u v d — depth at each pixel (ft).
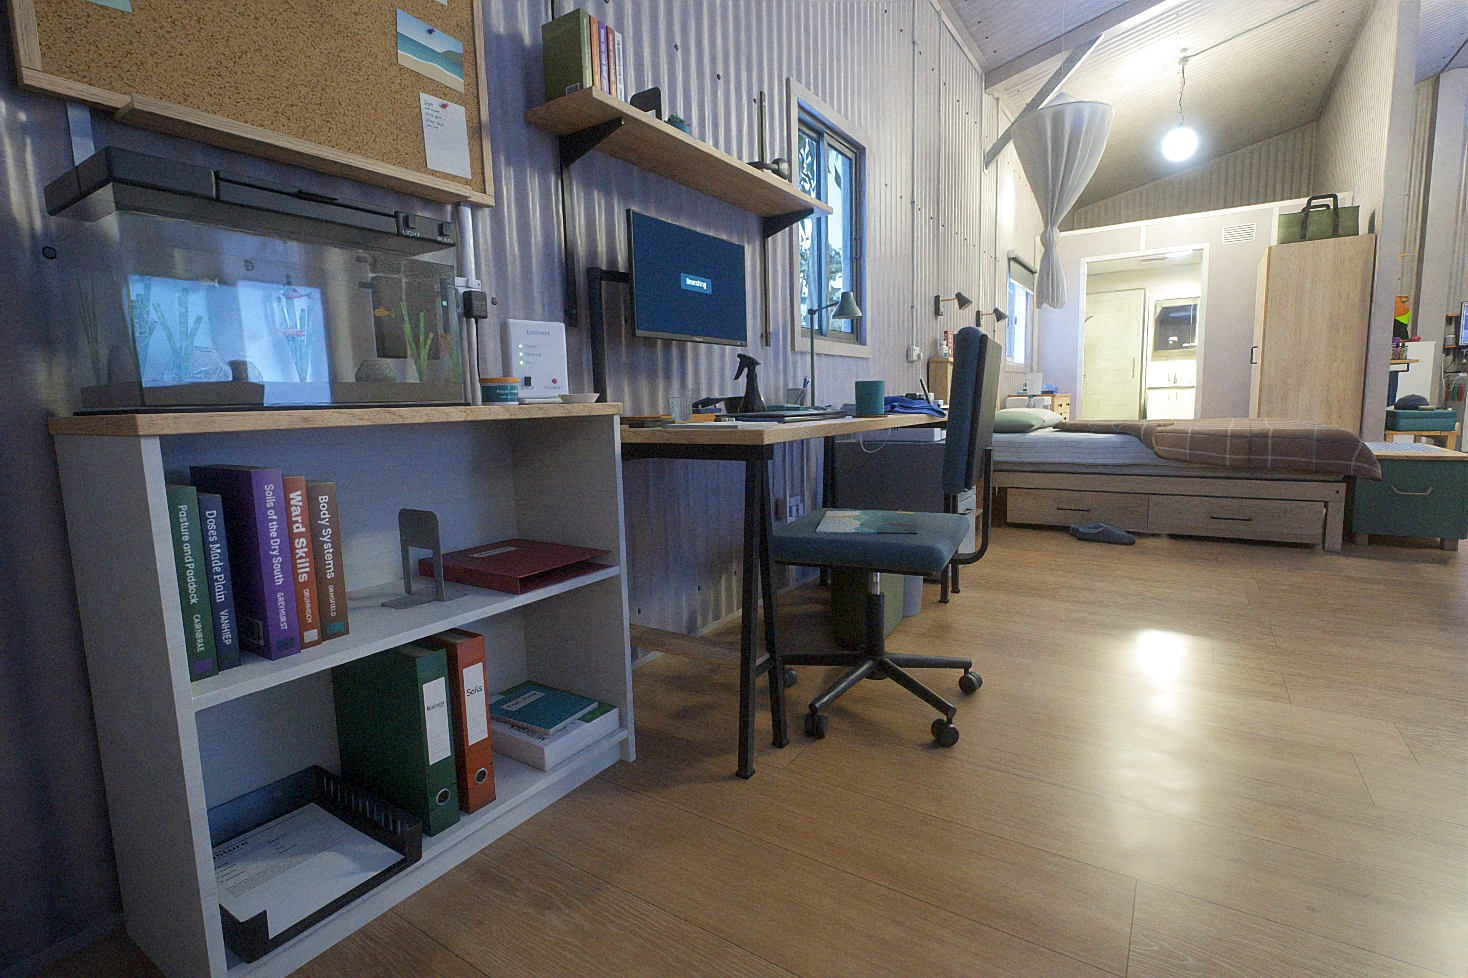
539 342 4.739
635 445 5.272
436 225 3.733
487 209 5.244
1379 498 11.002
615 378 6.464
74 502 3.137
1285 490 11.029
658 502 7.042
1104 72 17.920
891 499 9.820
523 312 5.559
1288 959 3.151
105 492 2.884
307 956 3.281
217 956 2.883
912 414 6.959
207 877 2.840
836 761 4.971
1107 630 7.535
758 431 4.405
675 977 3.142
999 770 4.795
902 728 5.438
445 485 4.884
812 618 8.216
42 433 3.218
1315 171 24.626
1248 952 3.196
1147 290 28.213
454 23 4.805
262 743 3.973
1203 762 4.828
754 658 4.781
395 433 4.559
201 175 2.846
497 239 5.303
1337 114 21.188
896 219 12.200
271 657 3.172
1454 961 3.116
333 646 3.348
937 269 14.299
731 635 7.697
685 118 7.175
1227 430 11.371
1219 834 4.045
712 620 8.015
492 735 4.717
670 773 4.870
